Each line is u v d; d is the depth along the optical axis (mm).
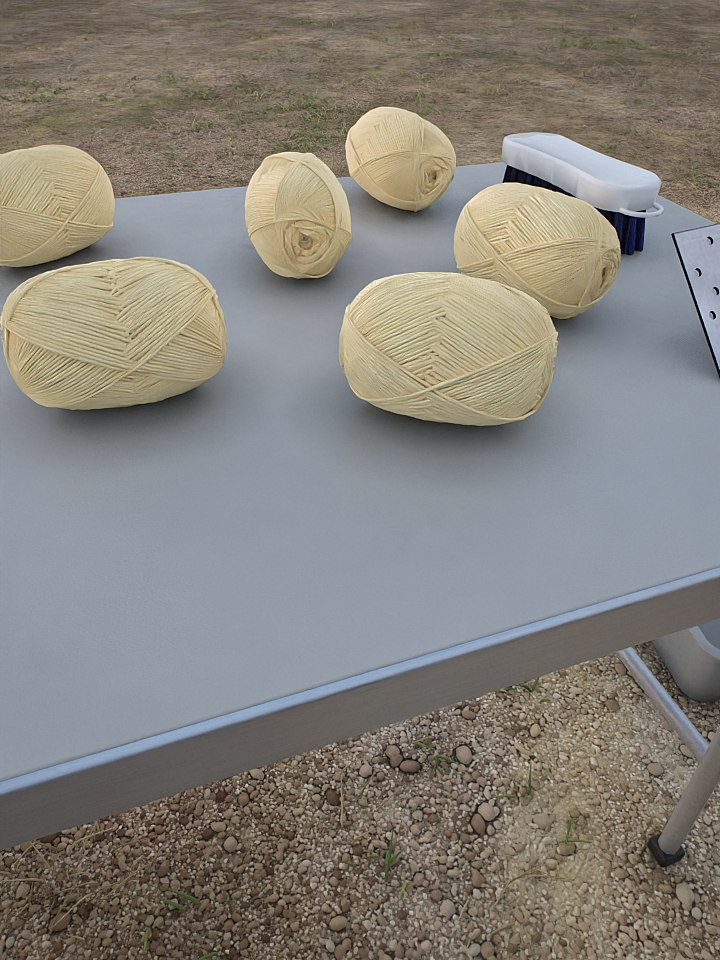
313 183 532
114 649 301
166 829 960
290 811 982
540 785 1018
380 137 668
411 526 363
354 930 872
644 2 8243
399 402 402
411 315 381
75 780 264
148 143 3451
